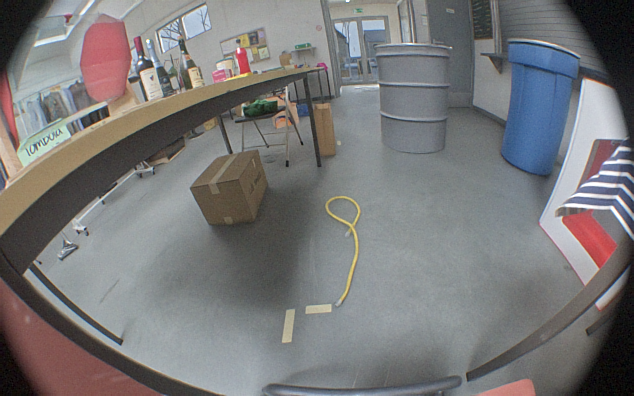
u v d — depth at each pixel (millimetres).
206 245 1100
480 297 582
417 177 1293
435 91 1268
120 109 396
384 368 498
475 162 1332
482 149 1491
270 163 1858
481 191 1052
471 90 2566
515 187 1005
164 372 532
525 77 812
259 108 1542
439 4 1797
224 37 3764
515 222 795
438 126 1438
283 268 898
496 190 1027
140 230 1350
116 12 2327
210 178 1126
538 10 694
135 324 703
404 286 717
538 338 188
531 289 510
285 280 845
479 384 354
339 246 948
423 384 168
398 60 1237
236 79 401
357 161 1609
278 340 635
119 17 2422
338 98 4308
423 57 1133
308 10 3246
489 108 2209
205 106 341
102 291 872
